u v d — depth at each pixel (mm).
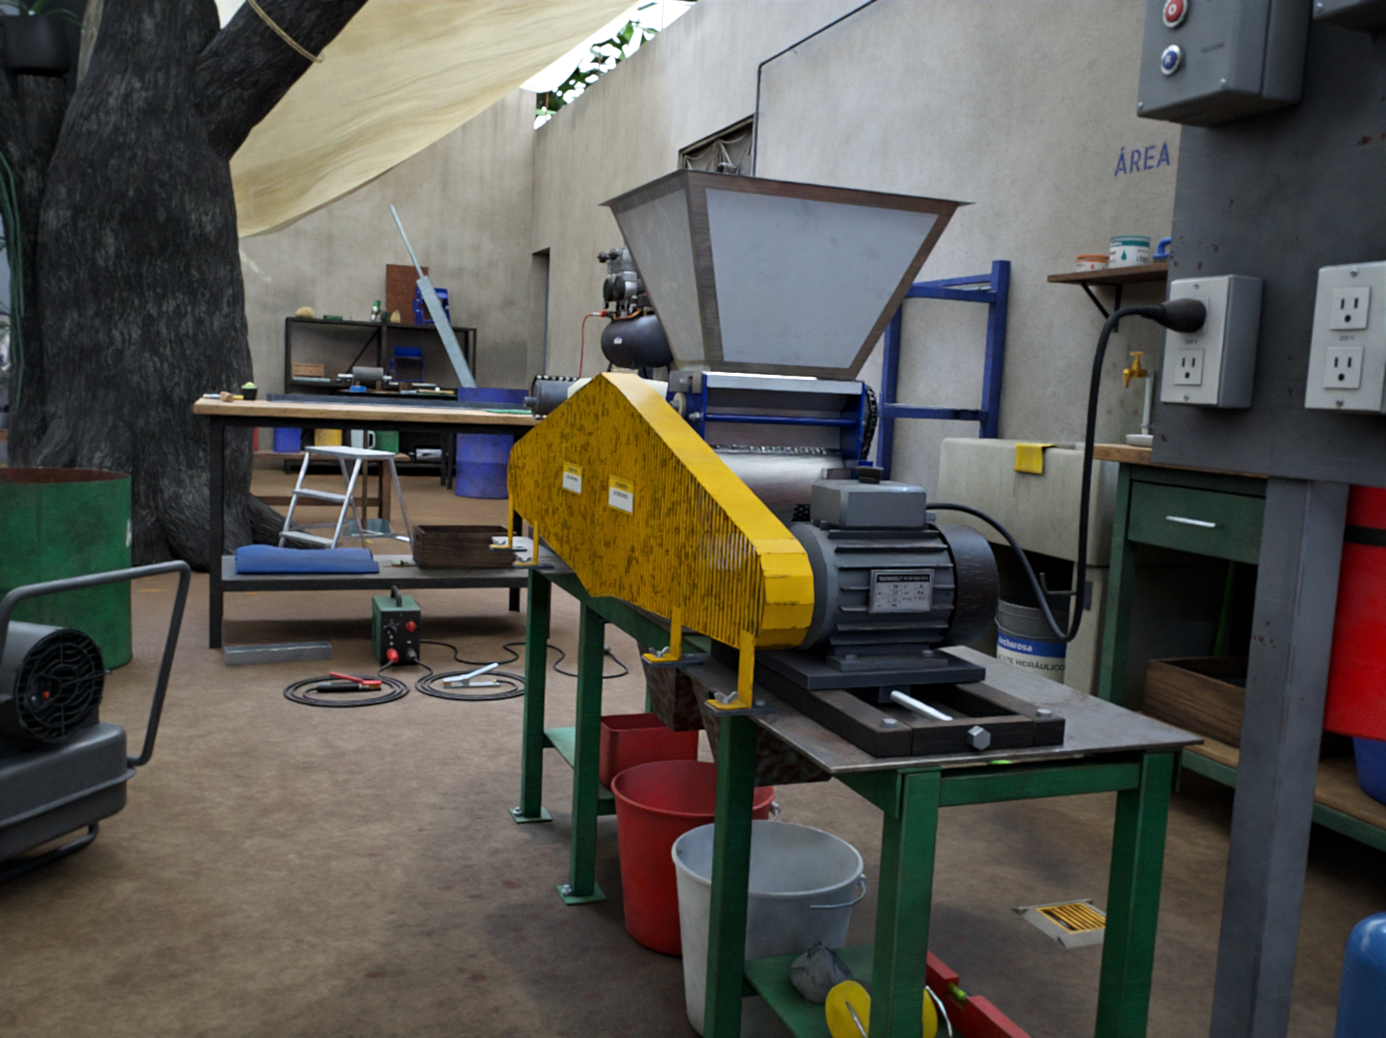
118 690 3543
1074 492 3276
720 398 1795
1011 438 4487
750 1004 1739
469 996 1895
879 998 1190
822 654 1386
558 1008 1872
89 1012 1793
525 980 1955
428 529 4746
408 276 11466
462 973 1967
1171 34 1094
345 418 4135
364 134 6615
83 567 3631
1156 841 1265
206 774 2858
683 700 1960
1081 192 4120
